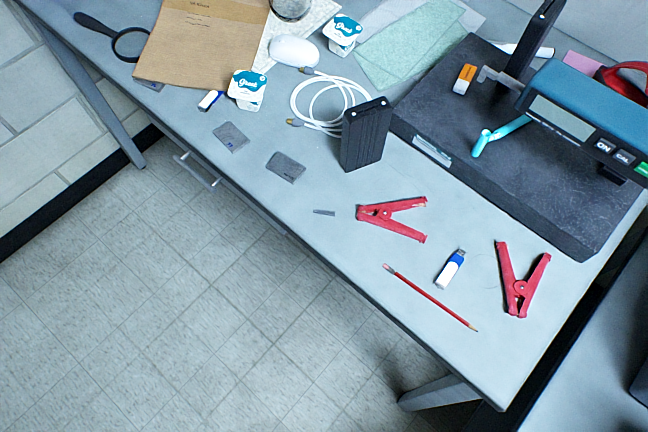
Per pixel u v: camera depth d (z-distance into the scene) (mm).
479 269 752
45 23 967
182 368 1505
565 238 730
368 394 1477
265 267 1648
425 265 754
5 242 1604
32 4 983
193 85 887
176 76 897
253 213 1736
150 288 1613
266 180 817
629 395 922
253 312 1581
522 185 751
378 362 1517
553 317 721
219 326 1561
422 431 1435
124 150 1686
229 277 1632
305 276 1636
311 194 806
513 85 686
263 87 837
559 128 651
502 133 776
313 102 888
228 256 1664
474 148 758
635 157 603
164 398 1467
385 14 982
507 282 726
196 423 1439
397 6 992
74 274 1632
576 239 714
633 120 604
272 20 969
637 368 943
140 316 1573
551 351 1349
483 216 791
